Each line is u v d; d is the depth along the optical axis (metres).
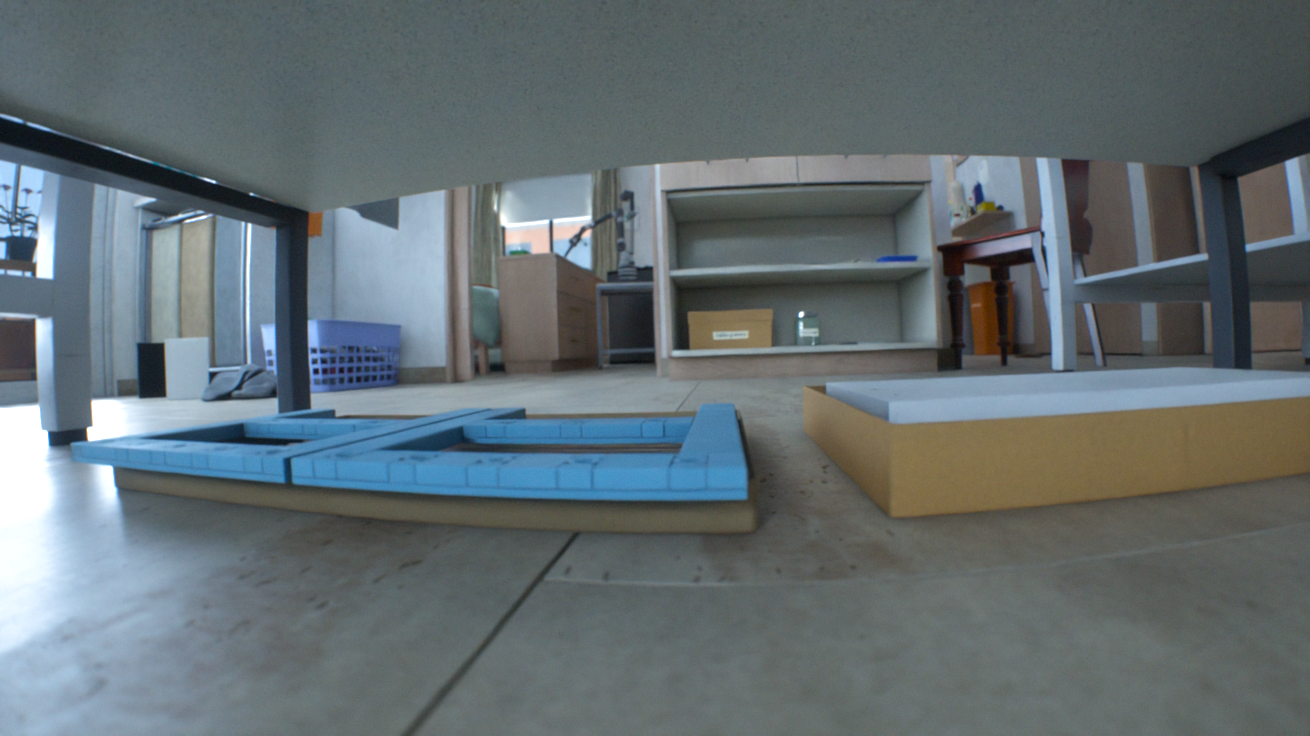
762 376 1.573
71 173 0.311
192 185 0.411
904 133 0.441
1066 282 0.984
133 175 0.348
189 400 1.304
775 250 1.834
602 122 0.419
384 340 1.870
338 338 1.607
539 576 0.194
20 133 0.250
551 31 0.283
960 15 0.258
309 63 0.277
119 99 0.262
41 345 0.456
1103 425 0.222
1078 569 0.156
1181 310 1.802
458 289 2.048
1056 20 0.248
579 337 3.499
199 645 0.122
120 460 0.250
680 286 1.835
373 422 0.381
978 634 0.129
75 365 0.482
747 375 1.578
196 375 1.364
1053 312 1.016
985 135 0.431
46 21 0.174
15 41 0.178
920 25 0.273
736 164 1.511
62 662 0.100
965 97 0.361
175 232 1.712
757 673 0.124
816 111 0.403
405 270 2.034
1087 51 0.274
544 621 0.156
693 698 0.115
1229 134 0.355
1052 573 0.157
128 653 0.111
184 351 1.342
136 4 0.187
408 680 0.120
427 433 0.318
